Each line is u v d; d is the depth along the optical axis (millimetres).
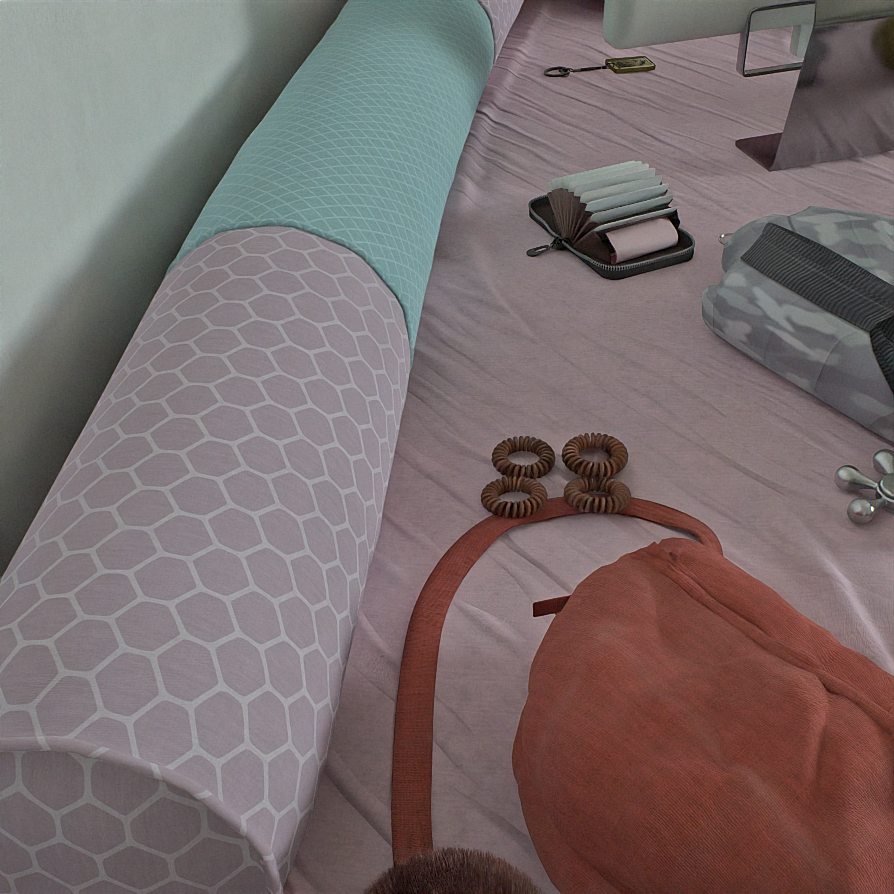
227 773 448
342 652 546
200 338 625
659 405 819
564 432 798
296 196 753
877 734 473
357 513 593
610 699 493
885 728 476
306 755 487
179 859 447
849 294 793
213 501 527
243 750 456
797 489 744
